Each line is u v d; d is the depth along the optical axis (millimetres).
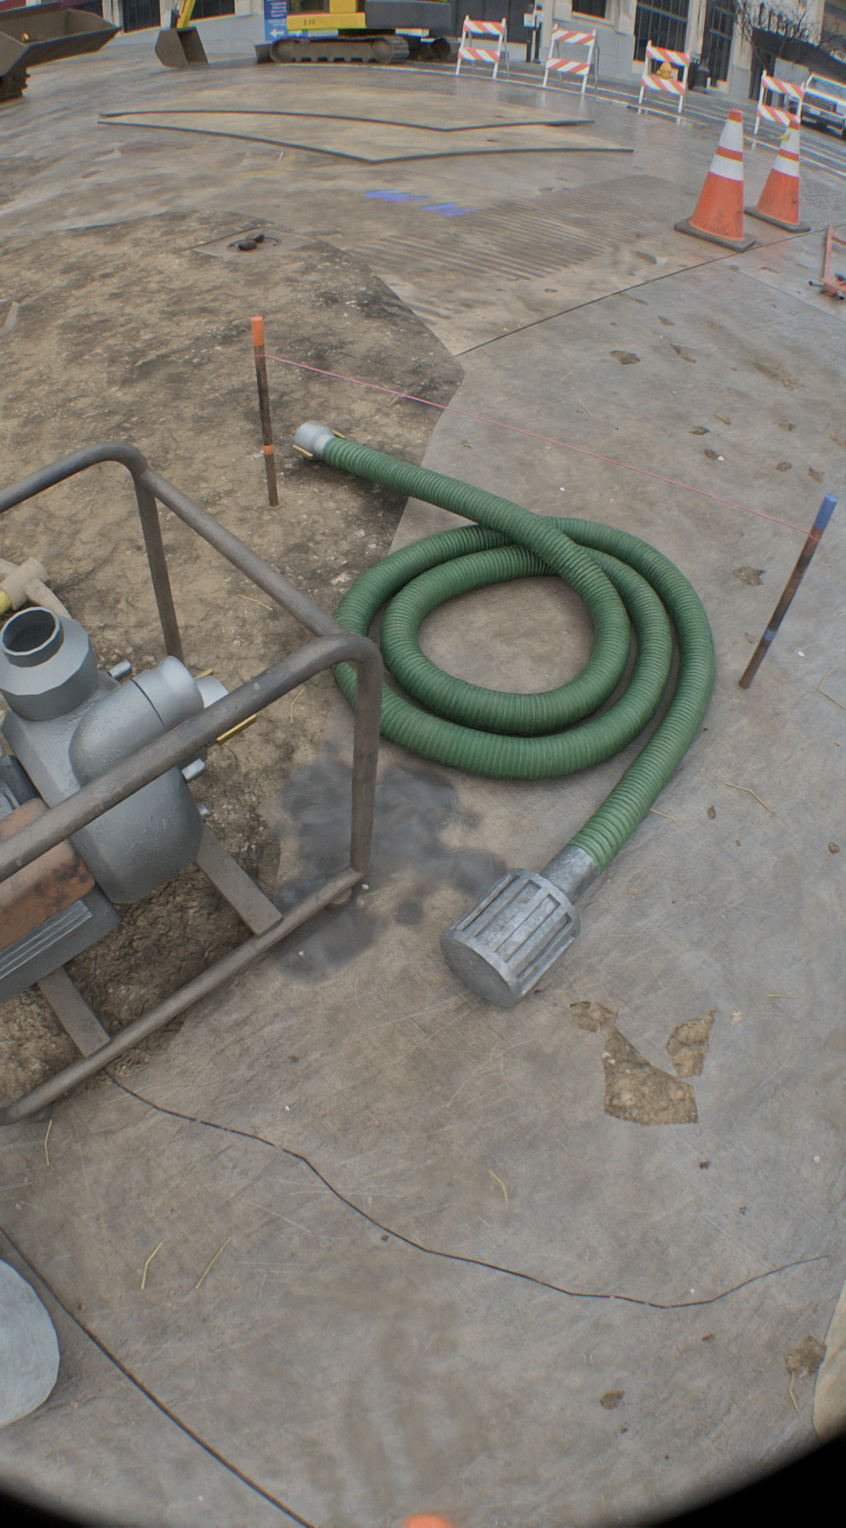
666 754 1054
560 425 1697
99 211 3148
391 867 1021
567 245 2614
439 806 1077
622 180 3617
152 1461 514
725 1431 509
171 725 711
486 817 1067
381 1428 562
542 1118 807
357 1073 849
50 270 2553
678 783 1096
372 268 2359
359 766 801
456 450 1619
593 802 1079
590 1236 709
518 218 2846
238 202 3036
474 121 4629
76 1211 722
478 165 3607
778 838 1031
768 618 1313
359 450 1478
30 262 2665
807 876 990
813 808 1060
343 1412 576
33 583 1297
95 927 859
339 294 2192
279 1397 587
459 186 3216
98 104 7720
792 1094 794
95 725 679
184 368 1883
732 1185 729
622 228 2865
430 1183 762
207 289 2259
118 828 756
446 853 1032
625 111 6586
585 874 919
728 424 1747
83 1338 616
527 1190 752
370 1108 821
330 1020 891
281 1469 521
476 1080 841
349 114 4789
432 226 2707
